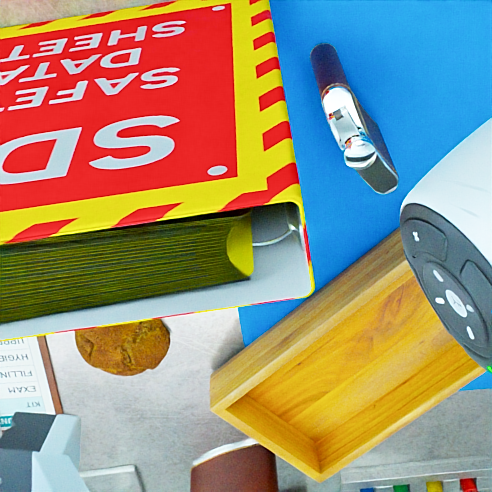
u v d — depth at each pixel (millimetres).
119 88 468
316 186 694
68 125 434
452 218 234
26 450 176
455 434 868
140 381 806
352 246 729
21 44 564
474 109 661
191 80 462
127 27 561
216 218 350
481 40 630
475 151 250
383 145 619
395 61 634
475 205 230
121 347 767
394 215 712
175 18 562
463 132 672
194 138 398
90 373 798
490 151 244
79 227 343
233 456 850
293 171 356
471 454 886
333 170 686
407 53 631
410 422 855
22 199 371
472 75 645
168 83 463
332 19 615
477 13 618
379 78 642
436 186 245
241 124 403
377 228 719
